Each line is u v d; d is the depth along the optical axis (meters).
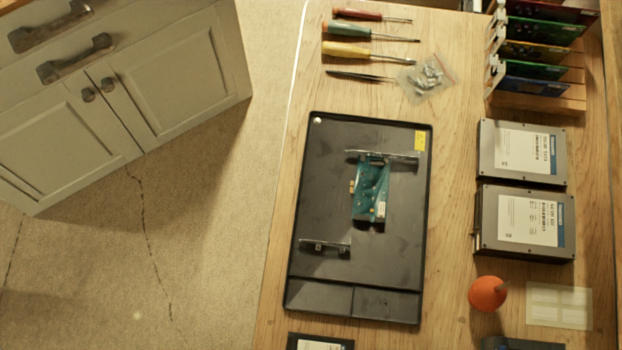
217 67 1.554
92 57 1.179
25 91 1.203
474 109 0.981
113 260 1.625
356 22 1.036
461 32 1.032
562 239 0.854
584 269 0.891
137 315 1.575
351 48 0.991
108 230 1.654
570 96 0.962
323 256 0.889
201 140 1.753
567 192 0.933
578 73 0.978
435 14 1.044
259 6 1.919
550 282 0.883
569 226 0.861
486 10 1.163
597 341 0.854
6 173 1.418
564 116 0.979
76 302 1.584
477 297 0.816
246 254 1.638
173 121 1.665
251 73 1.833
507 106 0.978
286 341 0.849
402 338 0.853
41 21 1.066
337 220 0.909
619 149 0.538
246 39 1.875
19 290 1.591
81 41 1.175
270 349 0.844
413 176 0.935
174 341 1.554
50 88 1.240
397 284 0.876
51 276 1.606
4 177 1.427
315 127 0.962
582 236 0.909
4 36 1.043
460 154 0.953
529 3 0.920
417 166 0.941
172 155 1.735
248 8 1.916
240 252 1.639
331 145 0.951
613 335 0.857
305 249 0.892
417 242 0.899
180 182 1.707
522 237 0.854
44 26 1.047
